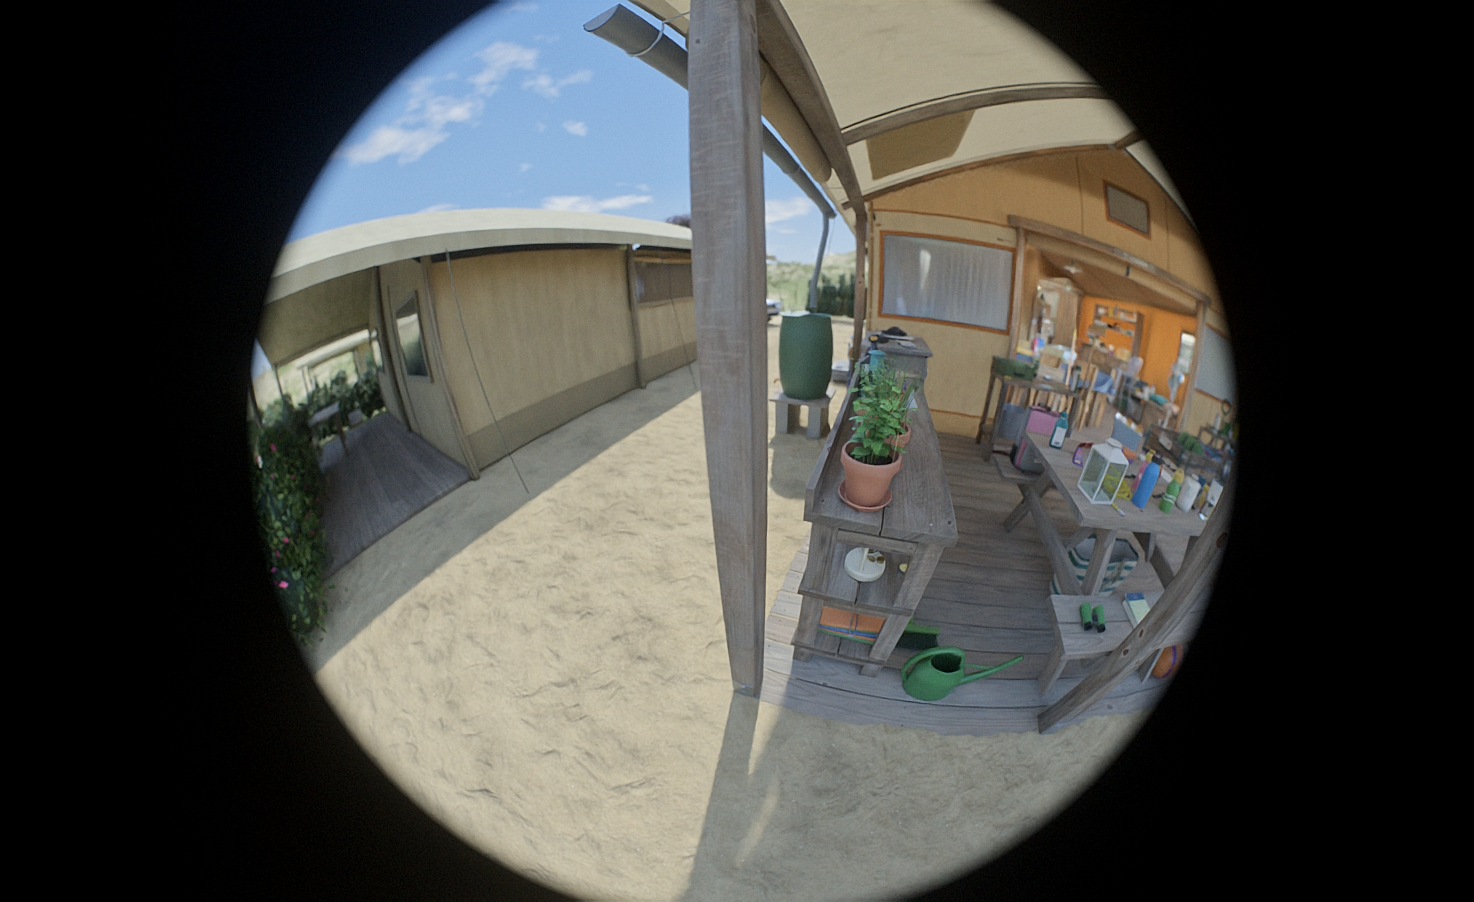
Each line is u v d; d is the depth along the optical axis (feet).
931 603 4.289
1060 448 3.518
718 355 1.664
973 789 1.601
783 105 2.397
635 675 3.514
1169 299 6.315
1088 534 2.989
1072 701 1.631
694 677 3.545
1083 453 3.361
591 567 5.285
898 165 5.748
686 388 14.545
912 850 1.160
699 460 8.759
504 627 3.848
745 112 1.117
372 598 3.379
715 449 1.911
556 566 5.222
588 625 4.180
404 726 1.669
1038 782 1.254
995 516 5.891
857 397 5.077
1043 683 2.399
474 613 3.941
